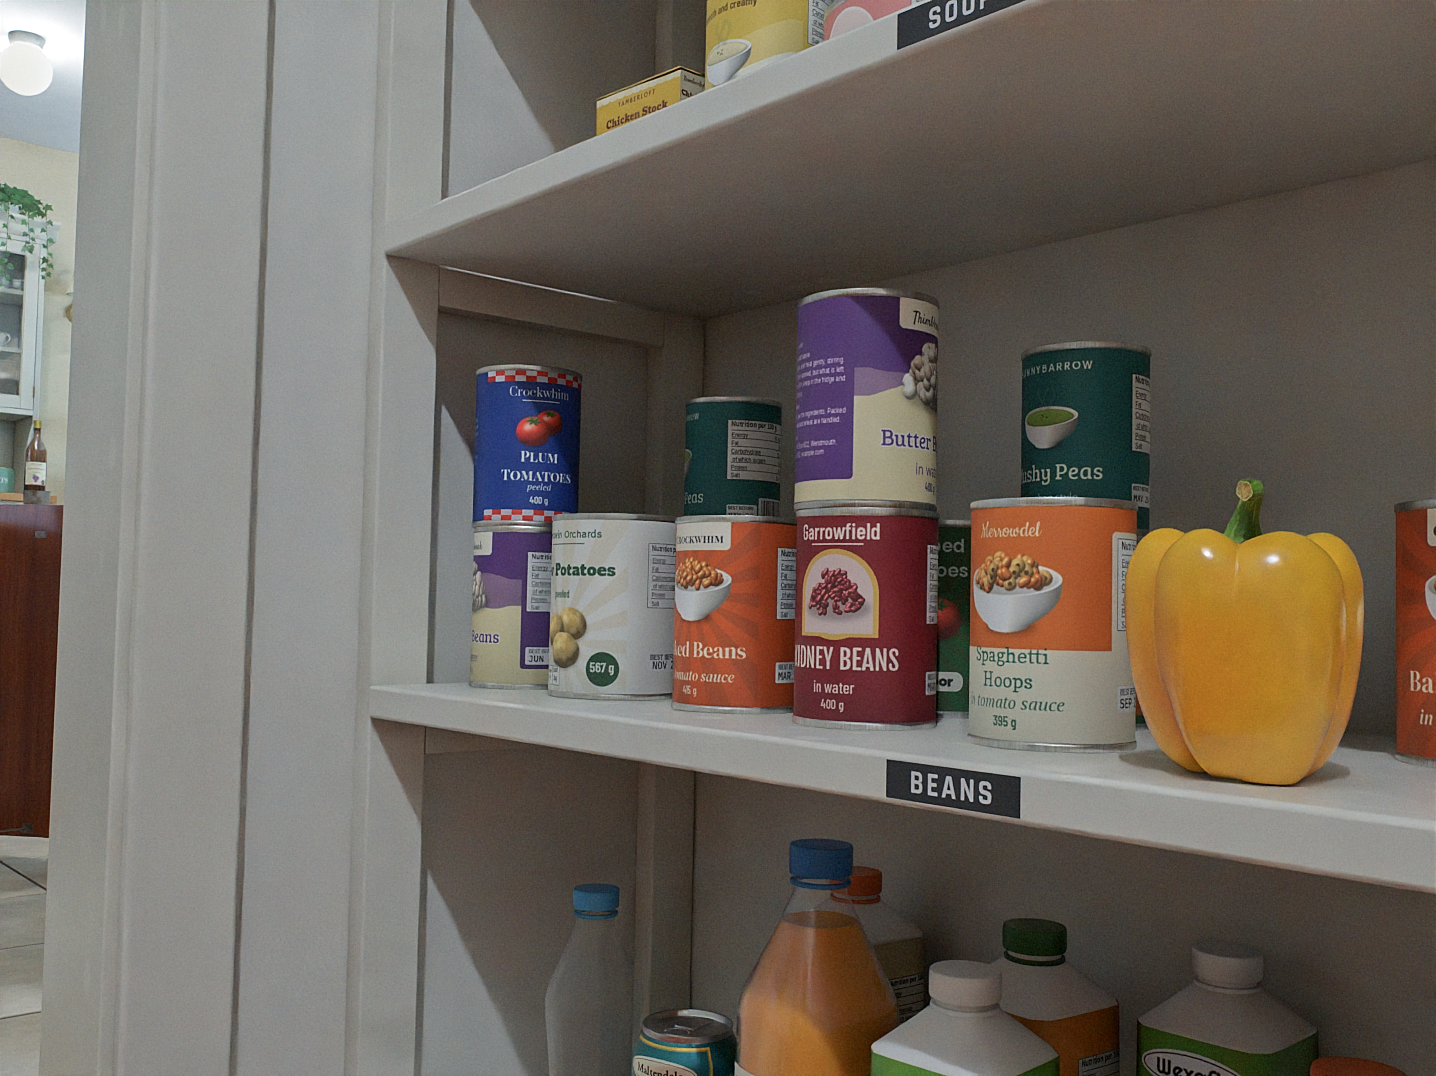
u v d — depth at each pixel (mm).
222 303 866
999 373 900
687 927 1102
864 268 944
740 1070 725
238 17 877
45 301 5579
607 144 738
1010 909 873
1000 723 589
